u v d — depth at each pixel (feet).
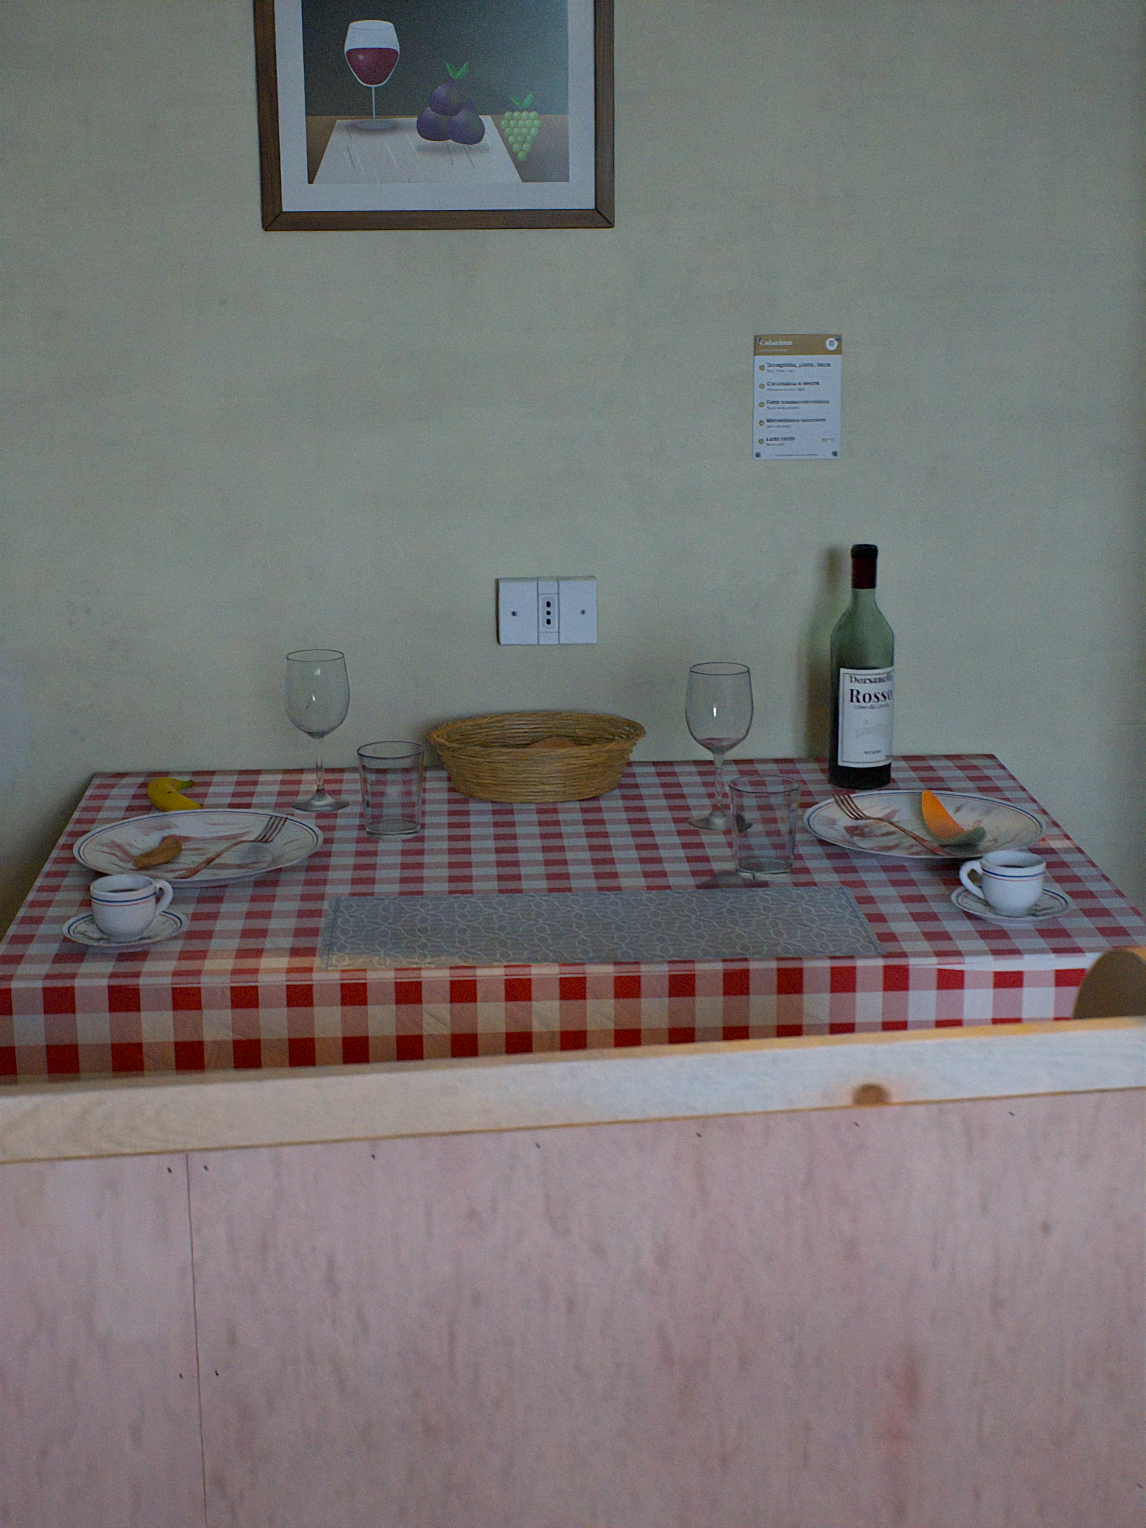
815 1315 4.572
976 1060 4.503
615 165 8.767
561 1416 4.546
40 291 8.762
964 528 9.197
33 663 9.120
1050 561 9.251
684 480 9.085
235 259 8.774
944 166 8.838
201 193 8.706
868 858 7.982
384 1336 4.447
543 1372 4.516
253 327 8.841
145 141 8.647
